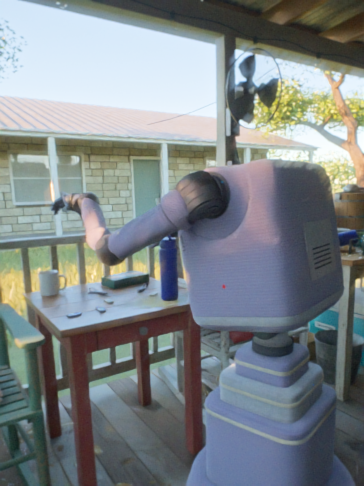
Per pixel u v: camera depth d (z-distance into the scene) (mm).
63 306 1517
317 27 2993
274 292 973
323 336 2420
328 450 1245
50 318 1376
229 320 1072
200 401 1662
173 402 2111
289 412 1105
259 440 1122
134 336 1447
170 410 2034
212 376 2397
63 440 1807
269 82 2210
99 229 1178
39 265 6372
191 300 1151
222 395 1239
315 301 1047
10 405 1291
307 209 1044
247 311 1030
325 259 1109
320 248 1088
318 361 2306
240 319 1047
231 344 1759
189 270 1132
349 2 2638
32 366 1227
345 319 2000
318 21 2885
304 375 1214
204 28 2192
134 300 1576
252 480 1161
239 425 1156
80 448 1385
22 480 1559
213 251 1064
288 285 964
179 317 1552
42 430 1277
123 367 2246
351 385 2247
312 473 1145
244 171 983
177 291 1560
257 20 2384
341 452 1679
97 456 1692
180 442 1772
